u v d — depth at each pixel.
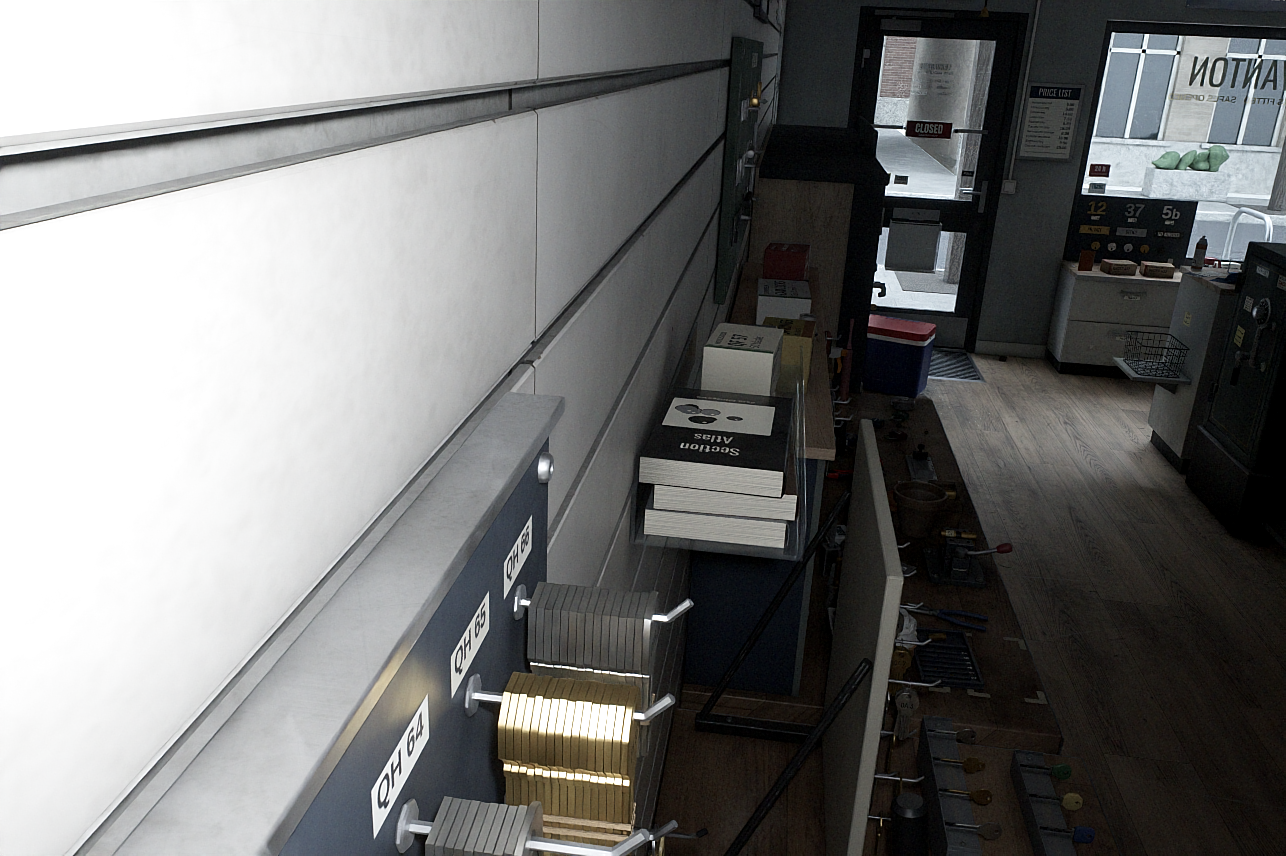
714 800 1.395
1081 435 5.529
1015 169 6.557
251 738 0.186
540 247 0.418
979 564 2.144
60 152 0.152
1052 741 1.634
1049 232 6.656
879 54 6.453
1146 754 2.988
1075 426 5.662
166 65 0.159
